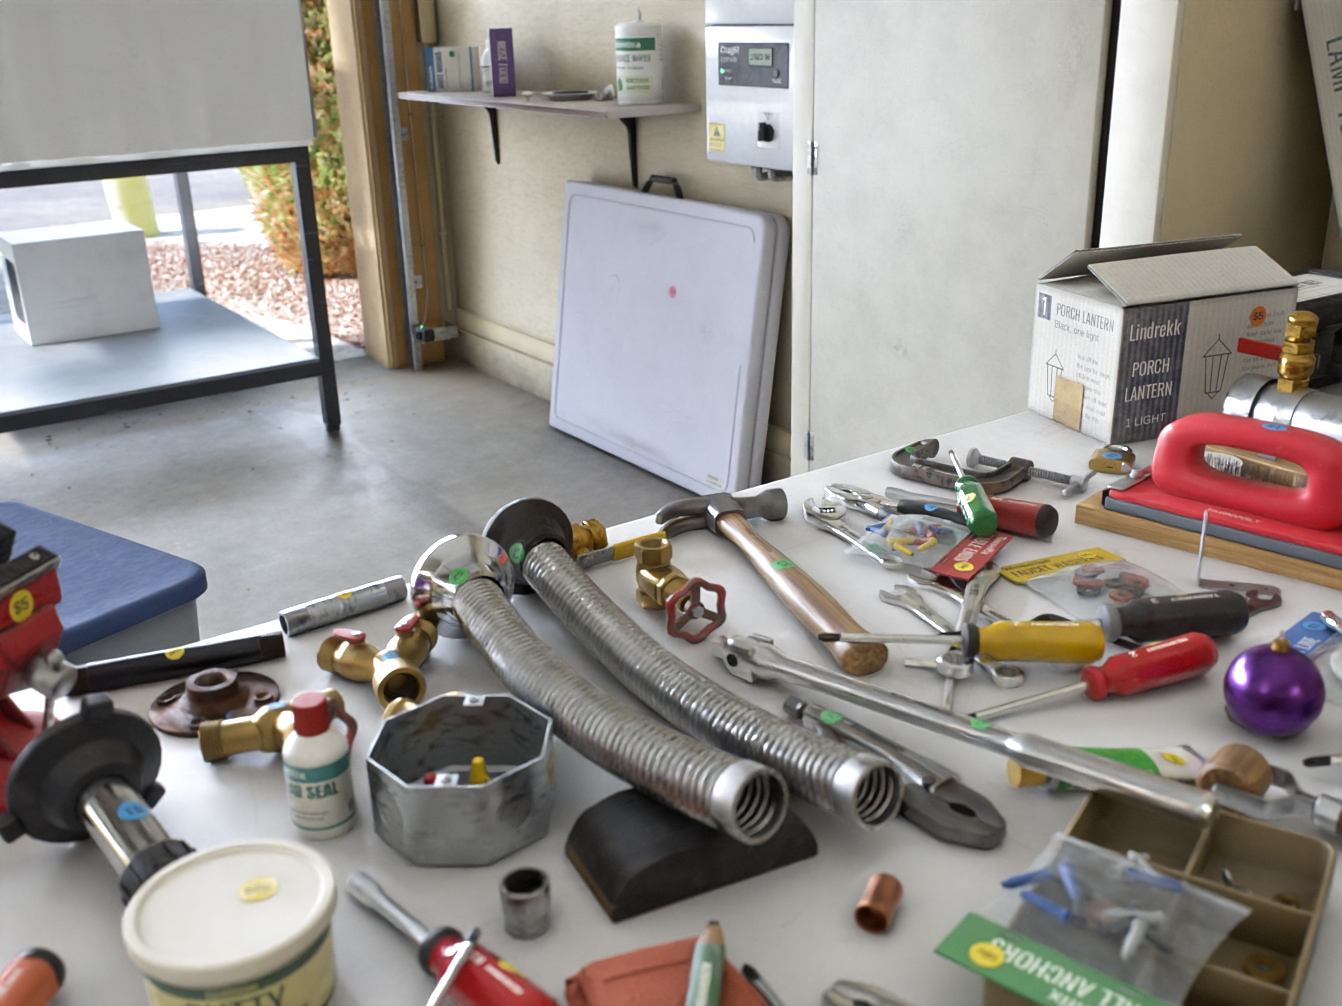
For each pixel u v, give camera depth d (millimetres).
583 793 803
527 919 671
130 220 7458
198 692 893
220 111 3499
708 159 3035
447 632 988
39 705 924
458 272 4635
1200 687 904
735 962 658
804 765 744
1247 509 1100
